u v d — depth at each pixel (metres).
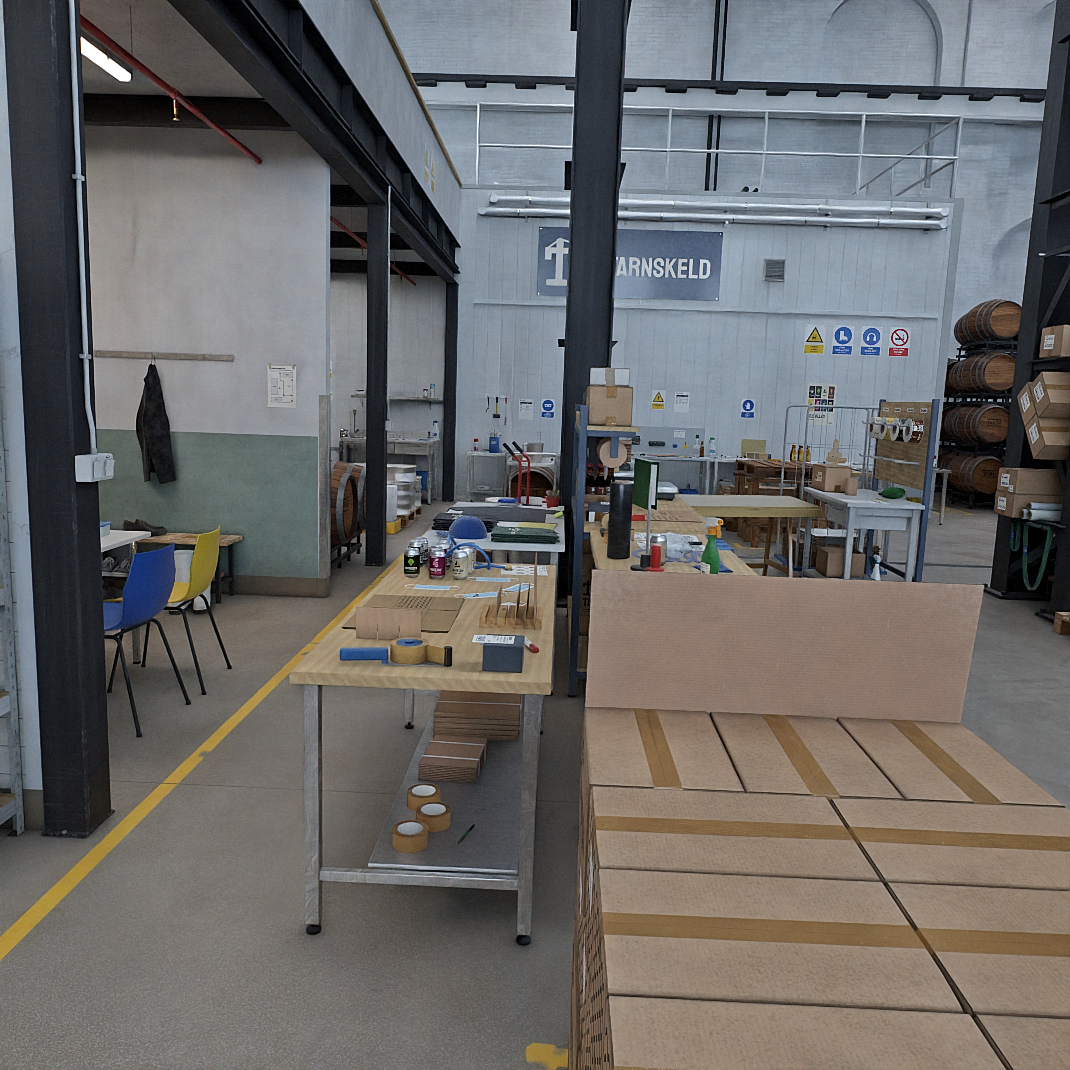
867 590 1.805
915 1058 0.893
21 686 2.977
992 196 17.468
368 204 7.495
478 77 16.867
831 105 16.862
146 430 6.333
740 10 17.107
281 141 6.184
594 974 1.208
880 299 12.626
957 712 1.870
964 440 14.938
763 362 12.809
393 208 8.210
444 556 3.635
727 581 1.810
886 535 7.584
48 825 3.028
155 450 6.381
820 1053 0.895
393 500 9.851
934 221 12.310
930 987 1.005
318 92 5.462
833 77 17.467
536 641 2.754
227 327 6.385
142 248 6.321
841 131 17.610
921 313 12.599
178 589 4.736
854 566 7.068
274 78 4.598
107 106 5.713
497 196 12.439
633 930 1.092
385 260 7.582
